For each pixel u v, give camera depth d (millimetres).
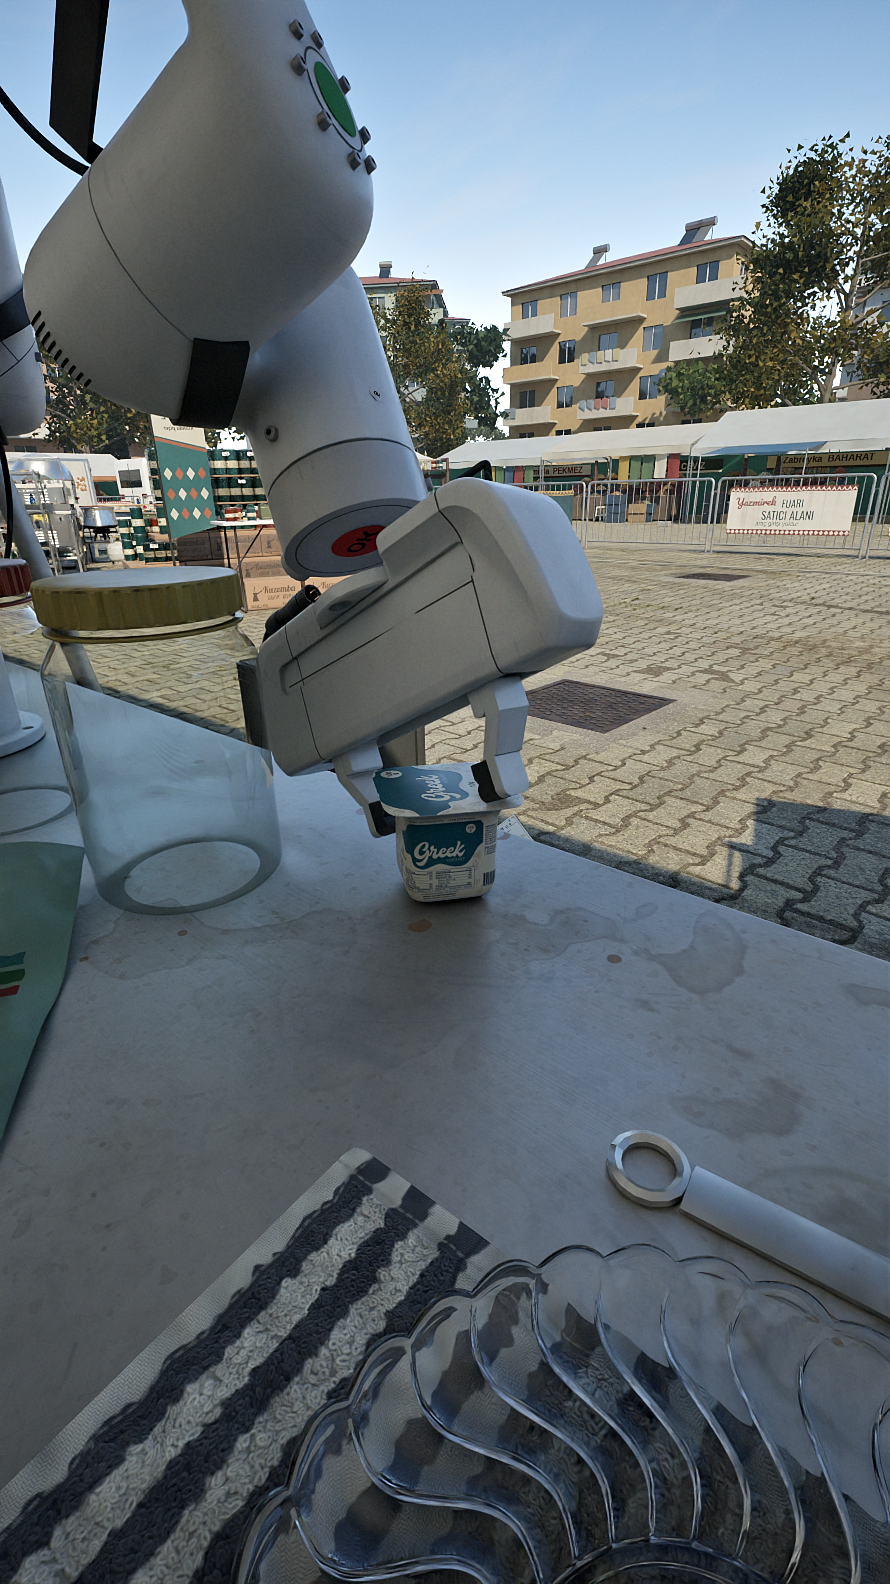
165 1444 136
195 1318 157
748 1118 209
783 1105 213
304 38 217
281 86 207
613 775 2551
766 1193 187
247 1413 141
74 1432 138
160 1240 178
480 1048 238
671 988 264
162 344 258
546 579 245
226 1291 163
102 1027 251
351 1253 170
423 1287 162
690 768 2598
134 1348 156
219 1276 166
